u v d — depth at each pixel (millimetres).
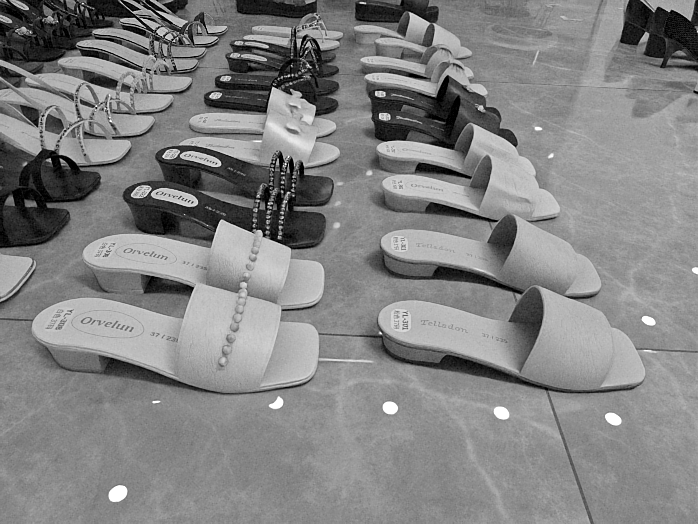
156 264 529
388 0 1807
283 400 442
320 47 1270
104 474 383
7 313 512
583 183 781
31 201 677
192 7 1598
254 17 1528
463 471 397
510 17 1672
